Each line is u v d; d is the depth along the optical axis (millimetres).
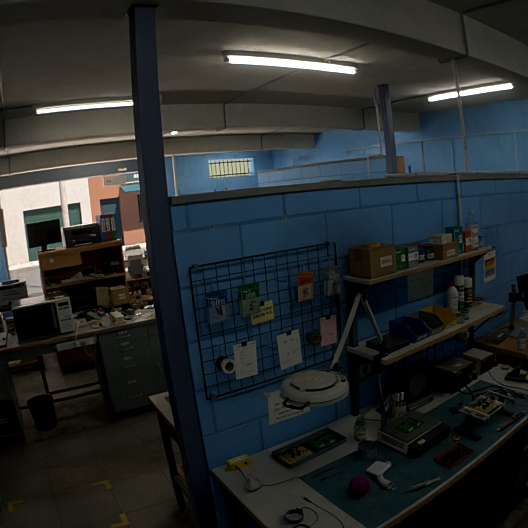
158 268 1546
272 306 1751
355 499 1418
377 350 1893
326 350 1951
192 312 1618
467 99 5142
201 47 2778
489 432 1669
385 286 2091
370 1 1829
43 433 3492
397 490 1428
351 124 5830
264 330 1779
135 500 2601
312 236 1847
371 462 1632
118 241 5107
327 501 1433
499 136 5341
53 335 3486
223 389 1714
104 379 3722
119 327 3647
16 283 4833
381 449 1713
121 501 2586
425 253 2219
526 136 4968
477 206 2436
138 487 2750
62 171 7935
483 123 5518
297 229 1806
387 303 2110
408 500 1359
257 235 1718
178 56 2915
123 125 4361
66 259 4830
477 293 2521
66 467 2974
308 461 1704
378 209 2019
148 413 3873
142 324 3772
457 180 2286
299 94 4730
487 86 4102
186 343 1629
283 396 1331
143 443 3346
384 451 1694
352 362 1981
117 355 3673
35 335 3366
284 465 1694
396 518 1282
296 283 1830
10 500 2490
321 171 5470
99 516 2416
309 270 1856
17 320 3279
